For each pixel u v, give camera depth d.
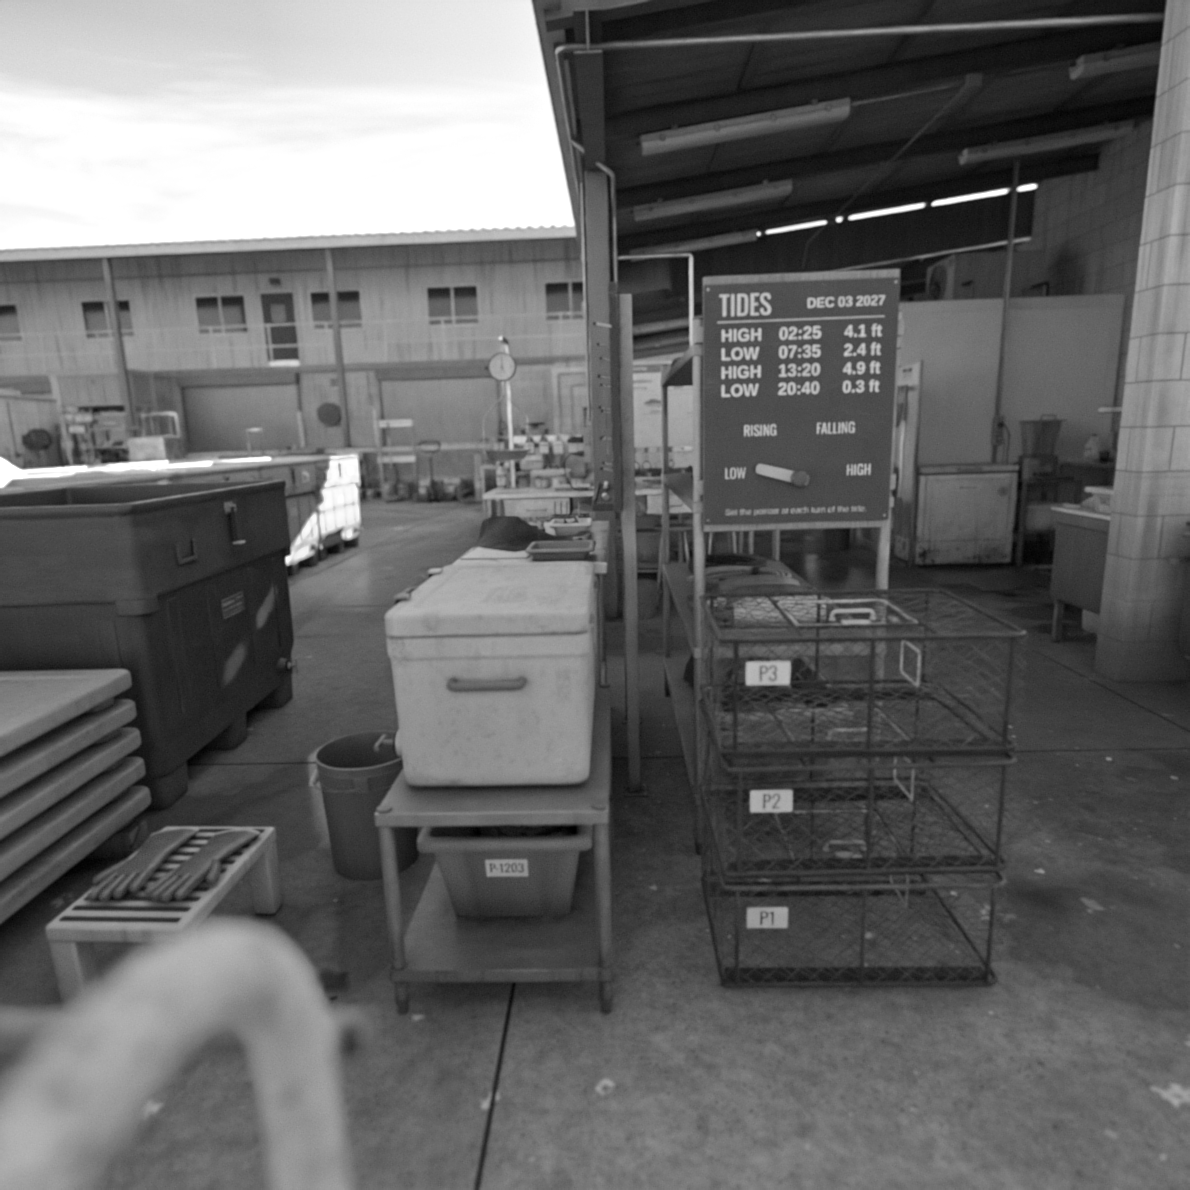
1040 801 2.665
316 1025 0.451
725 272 8.953
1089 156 7.537
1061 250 8.192
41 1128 0.250
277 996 0.407
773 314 2.024
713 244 7.764
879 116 5.682
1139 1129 1.431
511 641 1.666
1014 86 5.569
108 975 1.941
